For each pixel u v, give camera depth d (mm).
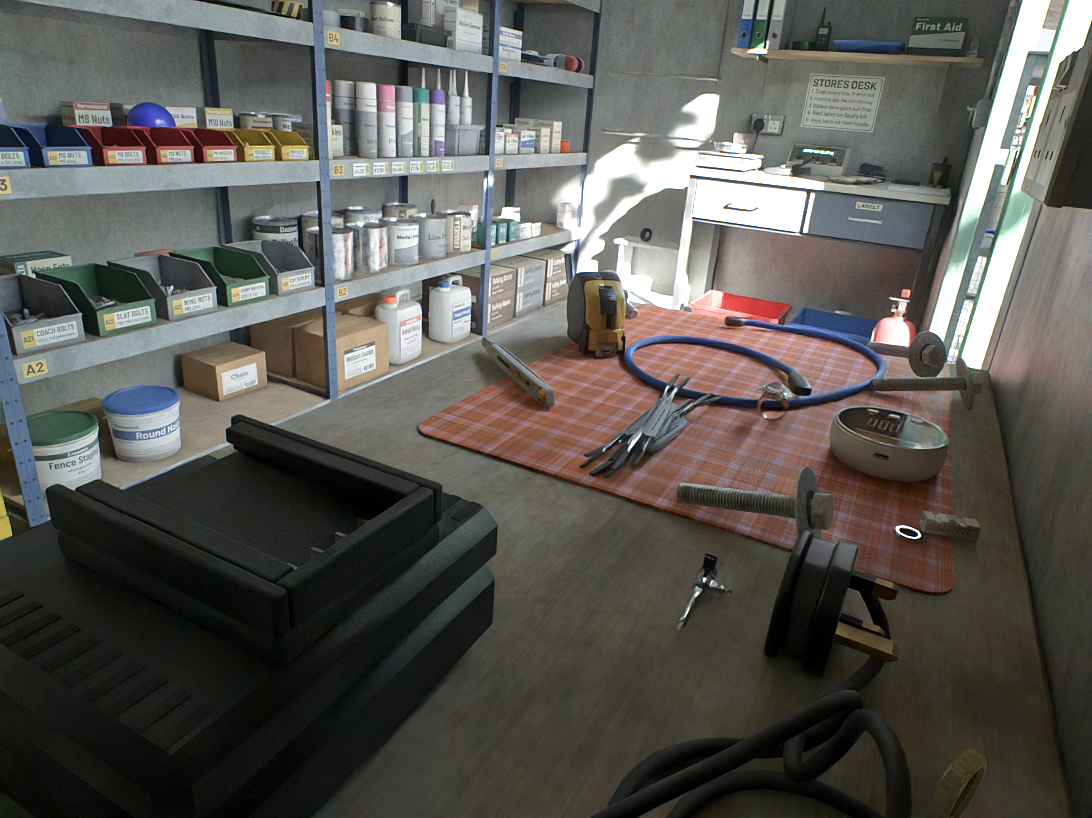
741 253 3648
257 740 179
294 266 2351
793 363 669
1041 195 403
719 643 304
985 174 2160
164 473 326
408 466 427
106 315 1748
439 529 243
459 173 3700
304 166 2156
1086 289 425
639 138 3711
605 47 3651
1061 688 293
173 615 205
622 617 314
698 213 3092
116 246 2207
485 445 457
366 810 220
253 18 1888
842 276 3460
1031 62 2235
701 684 281
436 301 3116
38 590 210
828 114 3277
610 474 429
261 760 182
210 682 183
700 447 480
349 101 2420
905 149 3182
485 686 271
